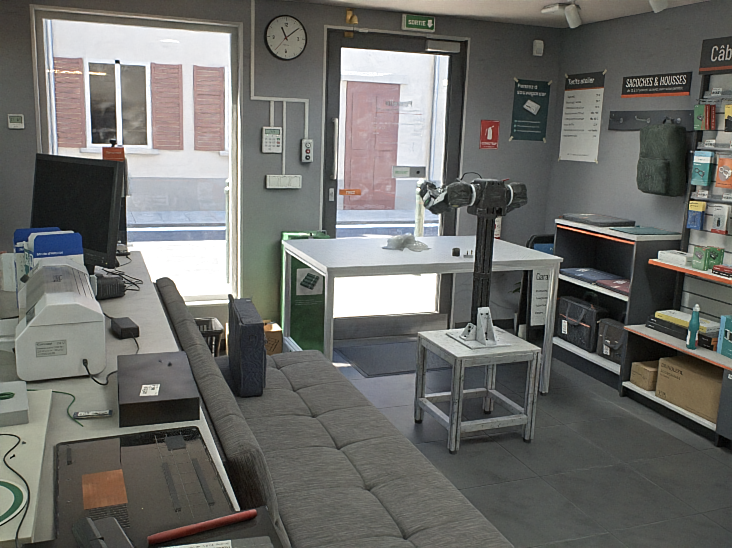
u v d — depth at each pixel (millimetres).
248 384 2731
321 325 4533
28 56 3924
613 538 2633
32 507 992
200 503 1046
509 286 5342
